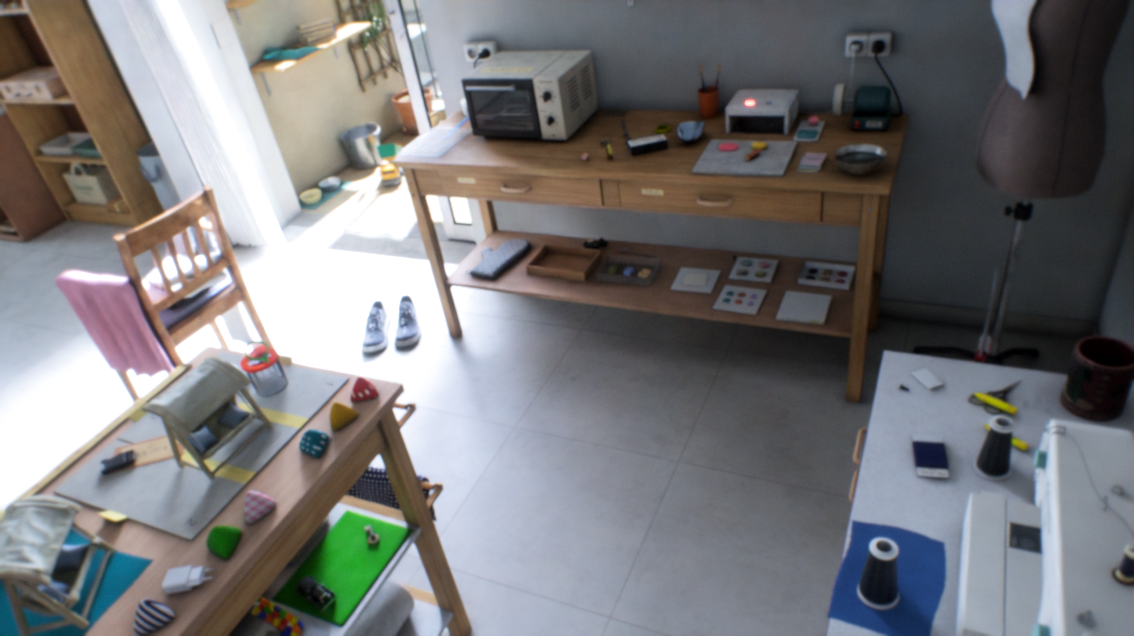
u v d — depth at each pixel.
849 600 1.207
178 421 1.412
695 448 2.547
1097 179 2.398
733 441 2.547
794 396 2.677
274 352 1.663
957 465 1.390
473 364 3.101
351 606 1.666
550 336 3.178
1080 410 1.429
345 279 3.823
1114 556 0.893
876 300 2.824
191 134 3.863
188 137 3.918
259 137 4.203
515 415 2.813
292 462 1.495
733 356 2.900
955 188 2.591
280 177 4.373
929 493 1.349
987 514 1.190
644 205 2.507
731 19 2.576
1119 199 2.404
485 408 2.870
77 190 4.870
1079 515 0.943
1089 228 2.489
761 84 2.659
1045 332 2.741
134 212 4.639
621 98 2.906
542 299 3.412
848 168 2.173
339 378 1.688
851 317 2.545
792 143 2.411
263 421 1.571
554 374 2.972
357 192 4.676
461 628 2.063
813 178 2.229
